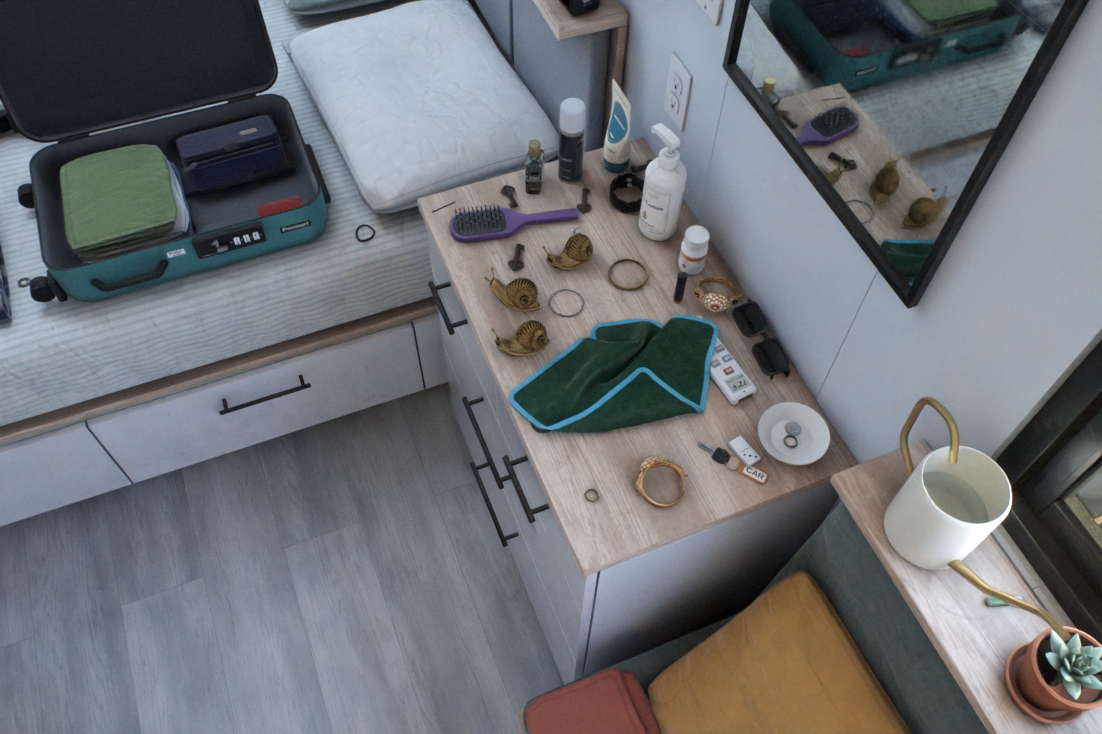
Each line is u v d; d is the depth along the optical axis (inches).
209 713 75.72
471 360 66.68
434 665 78.29
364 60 79.17
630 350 56.98
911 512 40.96
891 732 48.15
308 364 79.85
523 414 55.13
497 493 76.41
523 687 77.46
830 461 54.08
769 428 54.69
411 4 84.07
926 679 47.32
